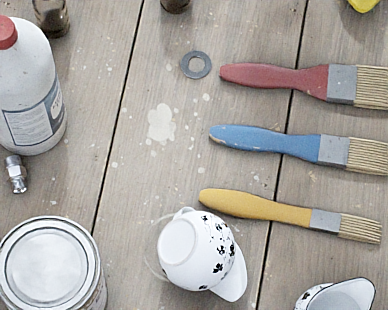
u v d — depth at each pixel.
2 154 1.325
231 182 1.317
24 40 1.139
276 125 1.343
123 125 1.340
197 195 1.310
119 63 1.369
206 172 1.320
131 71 1.365
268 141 1.320
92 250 1.152
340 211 1.305
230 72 1.350
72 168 1.320
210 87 1.359
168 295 1.268
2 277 1.140
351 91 1.342
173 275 1.216
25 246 1.155
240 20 1.392
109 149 1.332
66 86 1.357
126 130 1.338
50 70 1.180
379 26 1.391
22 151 1.307
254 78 1.347
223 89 1.358
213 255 1.201
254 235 1.294
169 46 1.378
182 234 1.217
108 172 1.319
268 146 1.319
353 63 1.373
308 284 1.274
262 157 1.328
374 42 1.383
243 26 1.389
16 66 1.138
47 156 1.325
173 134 1.337
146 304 1.264
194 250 1.198
